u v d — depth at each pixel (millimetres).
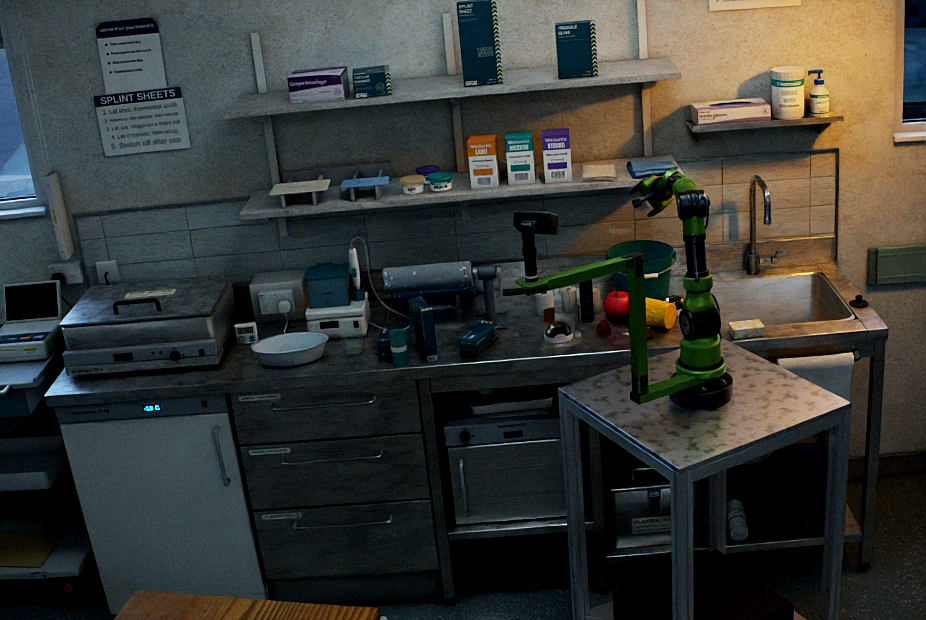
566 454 3320
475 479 3752
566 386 3268
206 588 3883
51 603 4077
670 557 3823
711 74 3801
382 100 3562
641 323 2911
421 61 3787
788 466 3917
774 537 3827
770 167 3921
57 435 4122
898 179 3933
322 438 3648
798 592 3777
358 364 3595
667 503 3790
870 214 3982
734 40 3757
